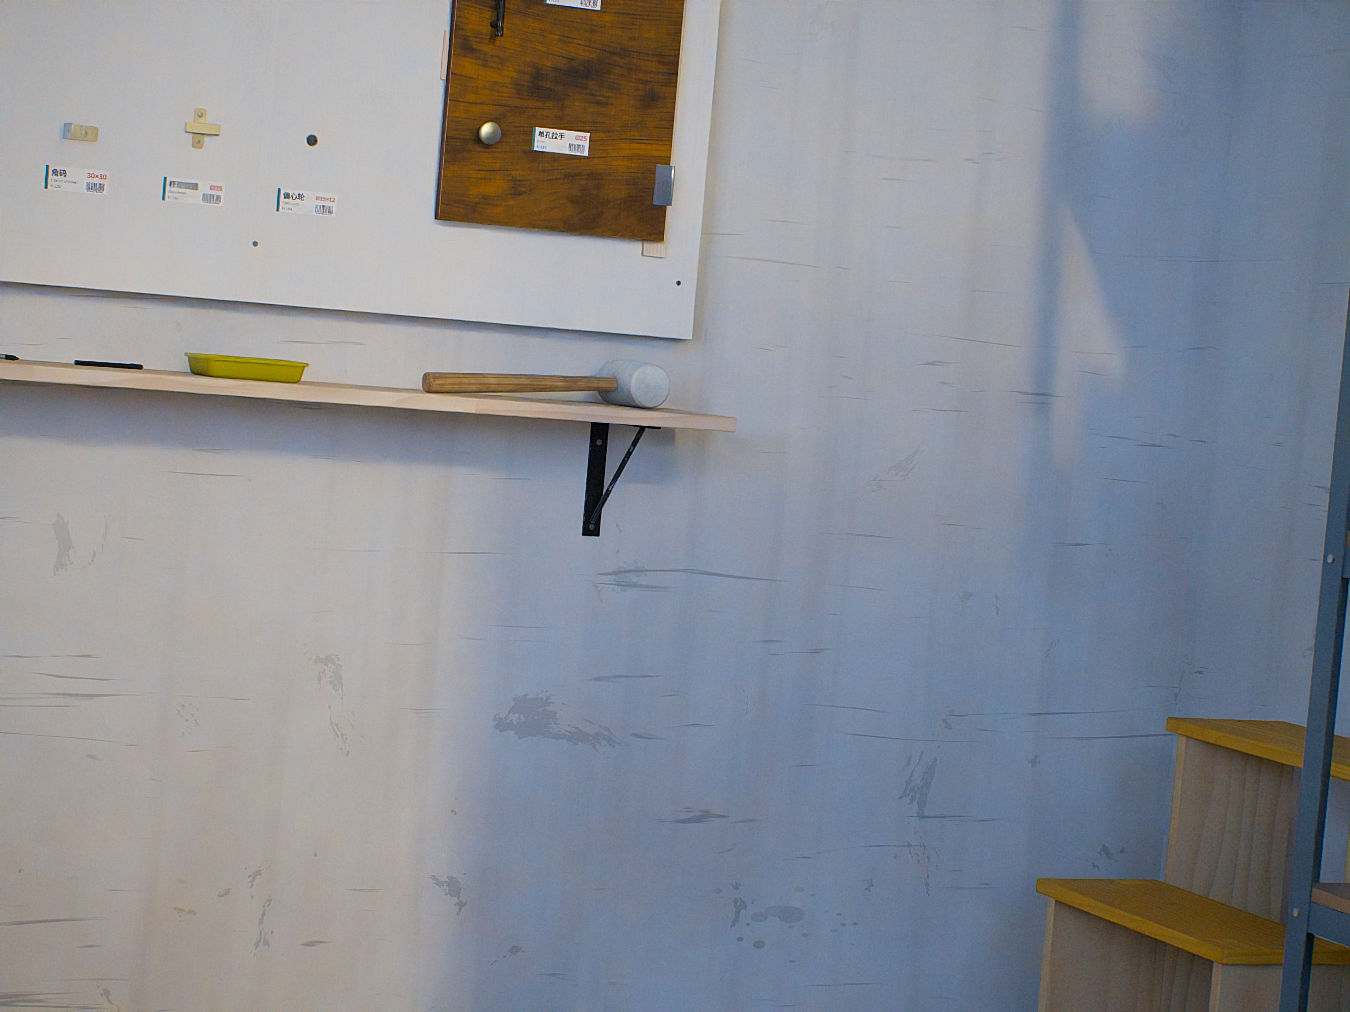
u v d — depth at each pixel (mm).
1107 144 4357
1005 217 4305
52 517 3826
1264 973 3654
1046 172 4324
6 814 3834
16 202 3736
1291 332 4275
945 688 4330
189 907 3935
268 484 3928
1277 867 4097
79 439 3830
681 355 4133
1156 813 4482
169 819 3915
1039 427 4353
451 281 3958
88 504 3841
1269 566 4292
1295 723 4217
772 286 4176
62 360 3814
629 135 4010
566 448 4081
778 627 4222
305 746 3976
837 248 4209
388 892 4037
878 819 4307
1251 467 4343
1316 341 4222
